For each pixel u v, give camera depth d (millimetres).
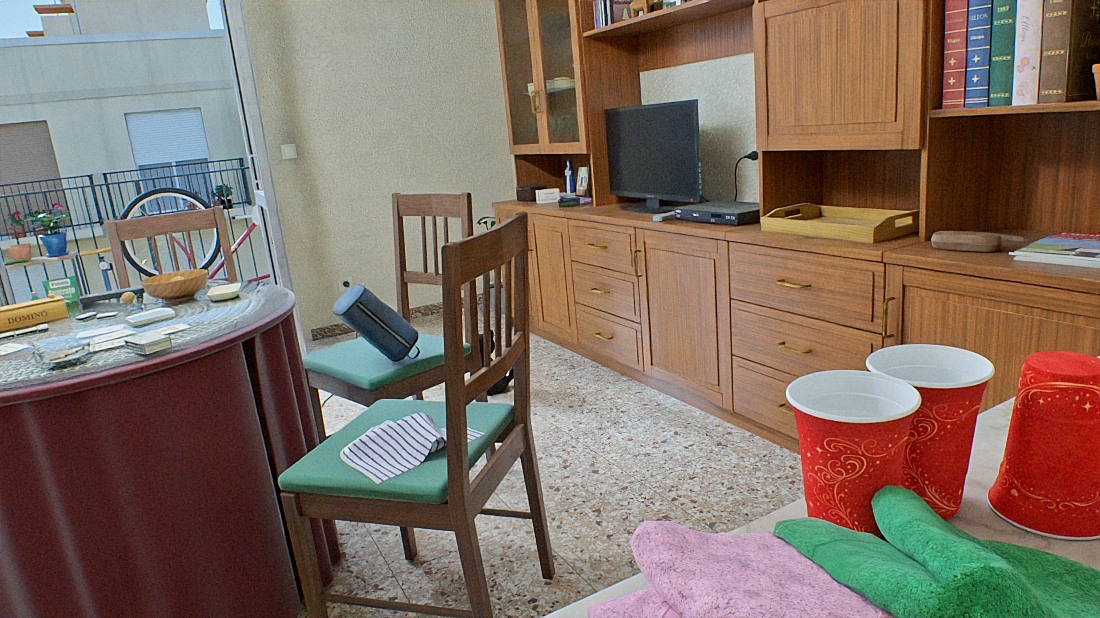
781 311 2144
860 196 2320
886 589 323
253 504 1561
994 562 308
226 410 1494
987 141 1903
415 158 4261
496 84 4426
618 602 384
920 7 1698
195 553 1457
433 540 1990
